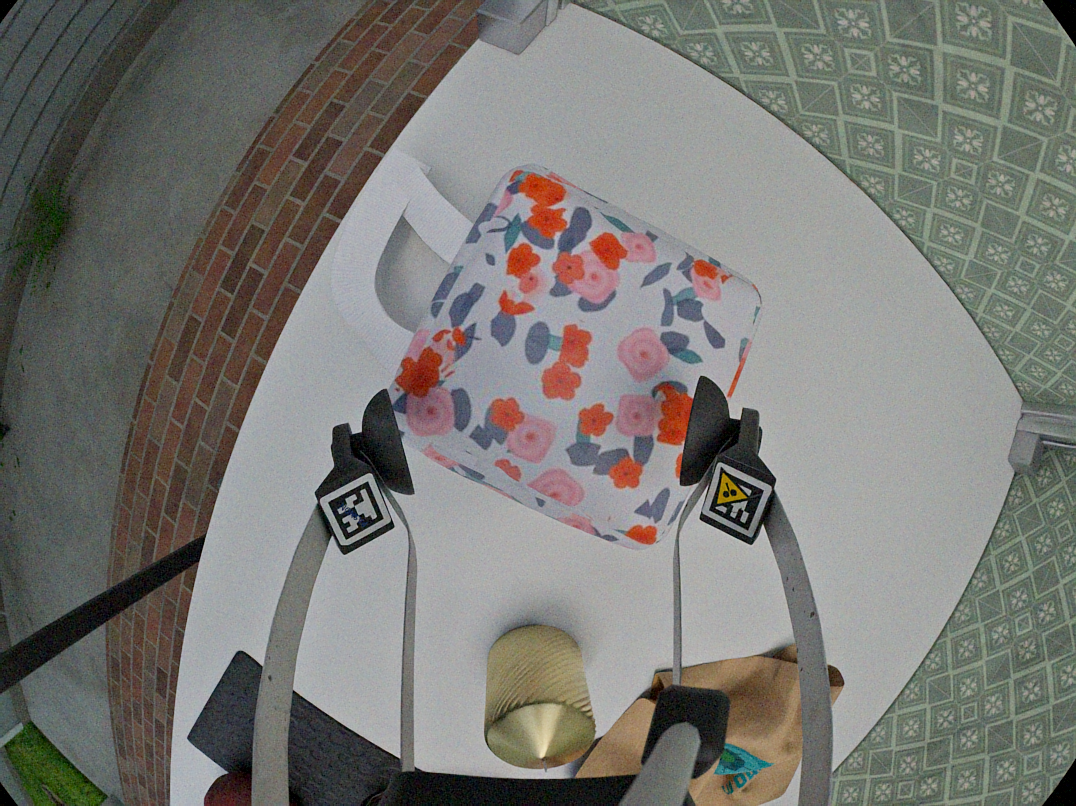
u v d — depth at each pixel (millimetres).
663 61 261
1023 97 90
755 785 285
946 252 253
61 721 1066
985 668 228
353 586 282
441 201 213
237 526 276
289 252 977
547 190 200
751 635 297
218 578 278
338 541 119
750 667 296
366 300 212
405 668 75
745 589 293
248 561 278
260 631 283
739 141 268
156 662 1047
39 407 960
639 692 297
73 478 987
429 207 215
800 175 272
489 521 282
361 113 954
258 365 994
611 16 253
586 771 274
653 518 207
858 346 283
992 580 278
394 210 214
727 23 206
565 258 196
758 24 191
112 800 1078
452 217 218
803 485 289
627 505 204
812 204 274
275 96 934
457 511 280
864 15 132
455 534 281
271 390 270
